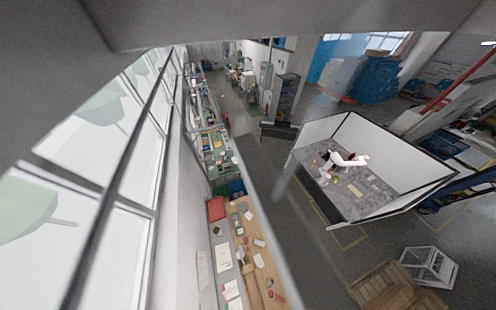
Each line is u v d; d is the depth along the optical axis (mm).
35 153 287
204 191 1738
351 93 5752
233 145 330
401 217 2432
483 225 2243
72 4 368
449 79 4752
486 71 4011
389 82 4614
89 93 365
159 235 663
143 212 611
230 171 2390
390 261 1966
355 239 2227
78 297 155
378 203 1945
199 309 668
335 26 742
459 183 1977
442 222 2328
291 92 3801
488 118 4201
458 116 2877
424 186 1716
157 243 639
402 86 5997
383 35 6367
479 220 2305
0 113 186
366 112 5104
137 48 535
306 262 163
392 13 792
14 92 208
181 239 703
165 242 642
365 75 5056
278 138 3768
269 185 241
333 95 71
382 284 1739
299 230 189
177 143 1159
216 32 588
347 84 5461
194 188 1269
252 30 628
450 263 1612
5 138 186
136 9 457
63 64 306
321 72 7265
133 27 487
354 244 2178
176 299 509
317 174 2345
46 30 281
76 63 343
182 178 996
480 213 2389
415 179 1808
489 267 1840
